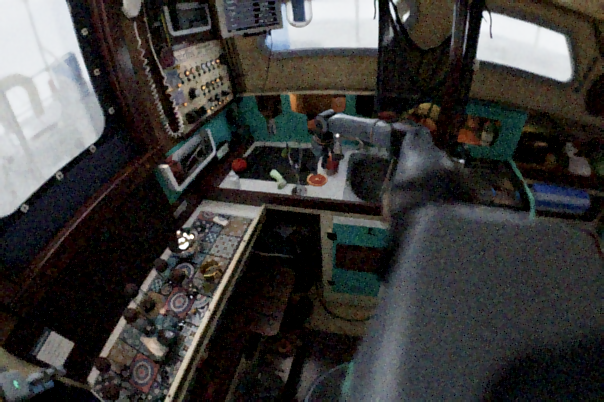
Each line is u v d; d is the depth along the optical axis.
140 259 0.685
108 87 0.535
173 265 0.756
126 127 0.633
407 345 0.083
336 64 0.964
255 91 1.163
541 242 0.107
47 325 0.338
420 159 0.278
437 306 0.094
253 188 0.999
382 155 1.111
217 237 0.847
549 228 0.113
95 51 0.456
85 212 0.482
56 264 0.389
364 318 1.334
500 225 0.124
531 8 0.495
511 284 0.093
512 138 0.903
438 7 0.658
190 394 0.634
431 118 0.793
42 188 0.385
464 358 0.073
